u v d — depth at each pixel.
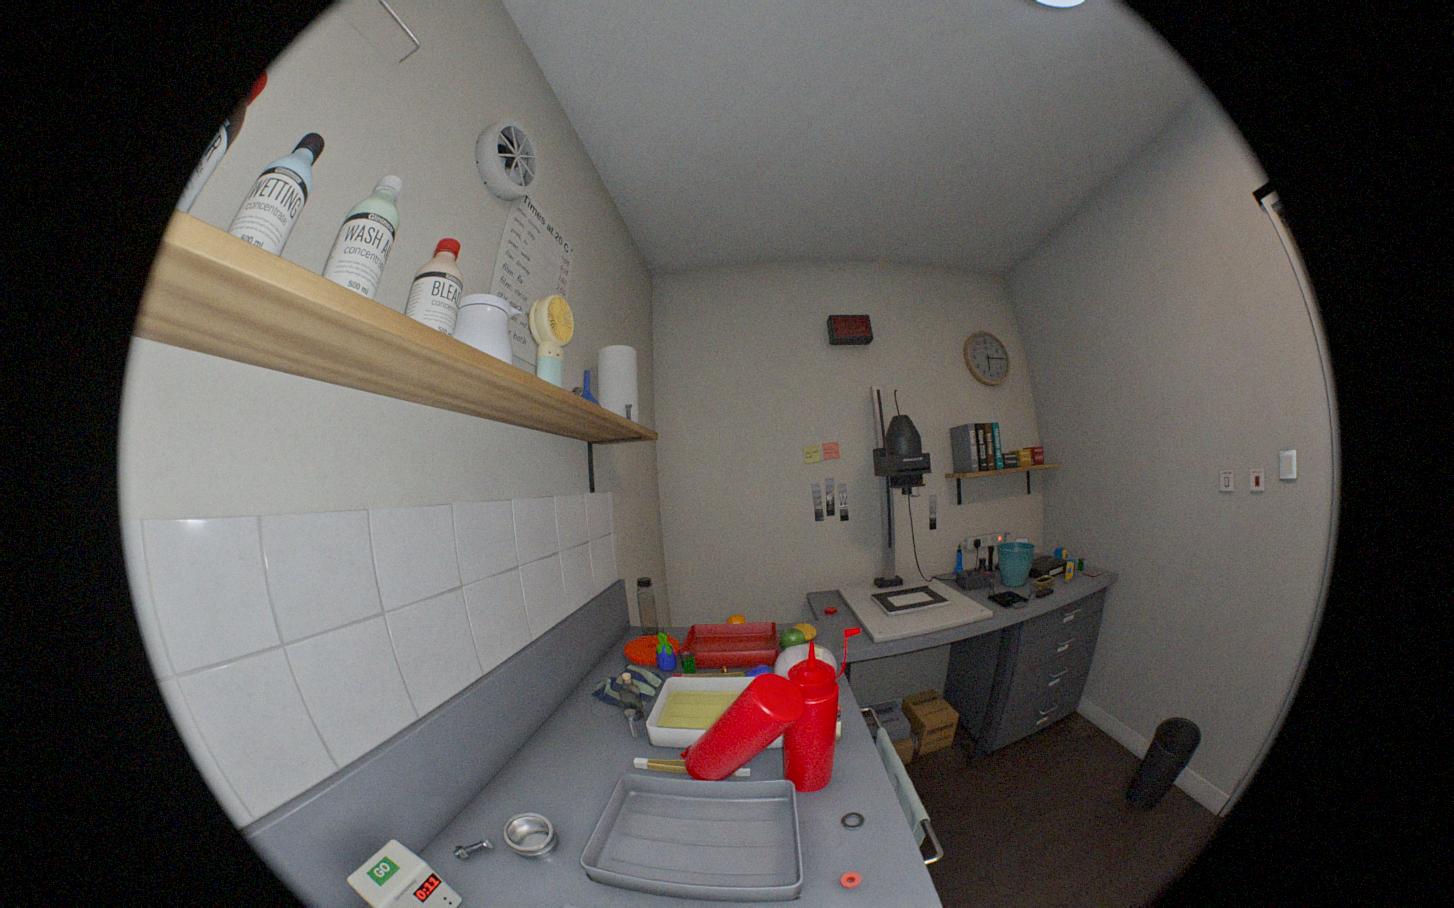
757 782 0.338
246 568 0.086
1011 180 0.776
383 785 0.140
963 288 1.536
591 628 0.778
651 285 1.640
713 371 1.620
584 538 0.845
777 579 1.566
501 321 0.389
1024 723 0.893
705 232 1.345
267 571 0.112
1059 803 0.466
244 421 0.096
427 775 0.210
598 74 0.490
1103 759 0.510
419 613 0.317
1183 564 0.495
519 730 0.425
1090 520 1.085
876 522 1.541
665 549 1.609
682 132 0.773
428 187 0.284
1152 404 0.674
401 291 0.298
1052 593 0.936
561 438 0.780
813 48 0.444
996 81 0.370
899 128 0.700
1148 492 0.723
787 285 1.608
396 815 0.128
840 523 1.554
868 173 0.949
